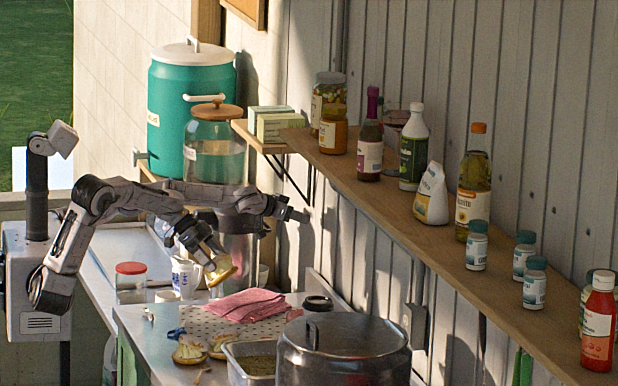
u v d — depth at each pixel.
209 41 6.372
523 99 4.025
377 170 4.490
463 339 4.447
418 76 4.619
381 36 4.859
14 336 4.873
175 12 7.032
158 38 7.322
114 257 6.083
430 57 4.555
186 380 4.836
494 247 4.039
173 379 4.839
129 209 5.235
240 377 4.697
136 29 7.693
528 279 3.640
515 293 3.751
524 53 4.008
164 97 6.030
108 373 6.398
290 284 5.786
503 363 4.206
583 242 3.798
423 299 4.688
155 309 5.344
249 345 4.853
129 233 6.338
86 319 6.537
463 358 4.453
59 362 6.553
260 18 5.863
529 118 4.019
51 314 4.875
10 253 4.846
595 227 3.742
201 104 5.886
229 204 5.277
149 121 6.119
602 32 3.668
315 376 4.238
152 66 6.086
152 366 4.921
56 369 6.557
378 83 4.900
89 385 6.615
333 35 5.257
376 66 4.929
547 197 3.952
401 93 4.757
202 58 6.000
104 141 8.454
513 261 3.823
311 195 5.532
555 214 3.919
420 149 4.400
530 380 4.079
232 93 6.096
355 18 5.070
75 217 4.702
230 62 6.073
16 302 4.846
